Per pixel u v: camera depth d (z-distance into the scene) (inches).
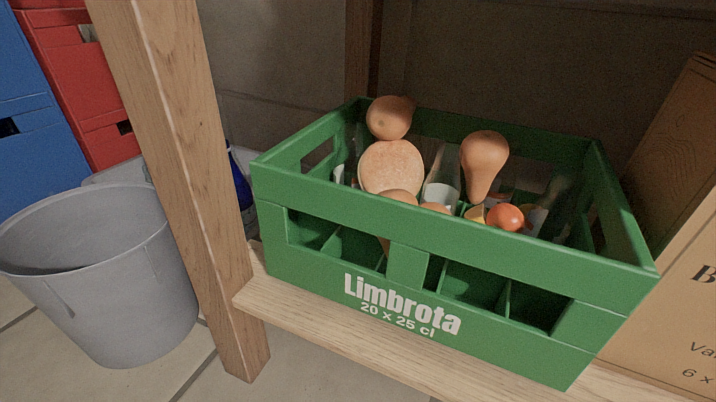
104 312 19.36
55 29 29.61
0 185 29.06
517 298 16.28
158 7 10.23
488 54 26.25
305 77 33.90
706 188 10.60
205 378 23.12
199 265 16.50
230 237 16.44
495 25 25.06
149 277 20.24
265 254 17.82
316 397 22.46
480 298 17.26
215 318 19.17
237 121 40.89
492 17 24.88
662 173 13.36
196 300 26.84
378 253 18.55
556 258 11.01
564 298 15.19
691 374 14.08
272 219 16.00
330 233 19.28
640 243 11.25
